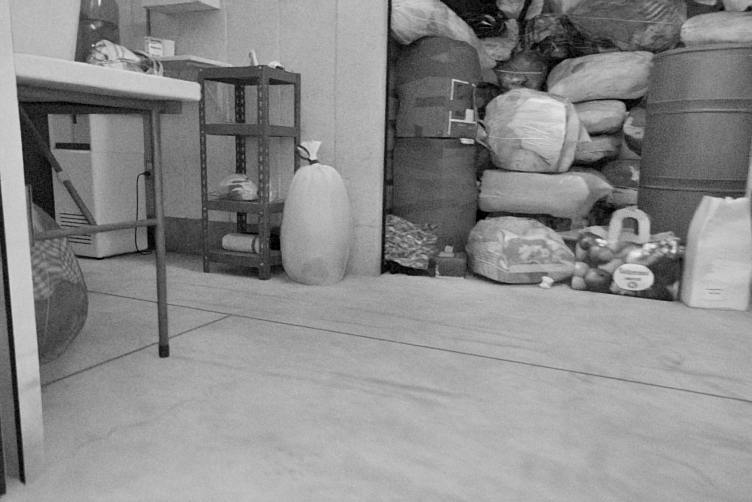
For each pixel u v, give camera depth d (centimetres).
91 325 190.4
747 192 234.3
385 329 193.8
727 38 311.6
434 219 297.1
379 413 131.4
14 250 95.1
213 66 283.2
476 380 152.0
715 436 124.9
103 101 137.0
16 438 100.9
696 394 146.9
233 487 101.5
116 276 262.5
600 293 253.1
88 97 133.2
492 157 317.7
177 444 115.6
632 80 326.0
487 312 217.9
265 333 186.4
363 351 171.9
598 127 332.7
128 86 132.2
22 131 311.1
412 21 274.2
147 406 132.2
